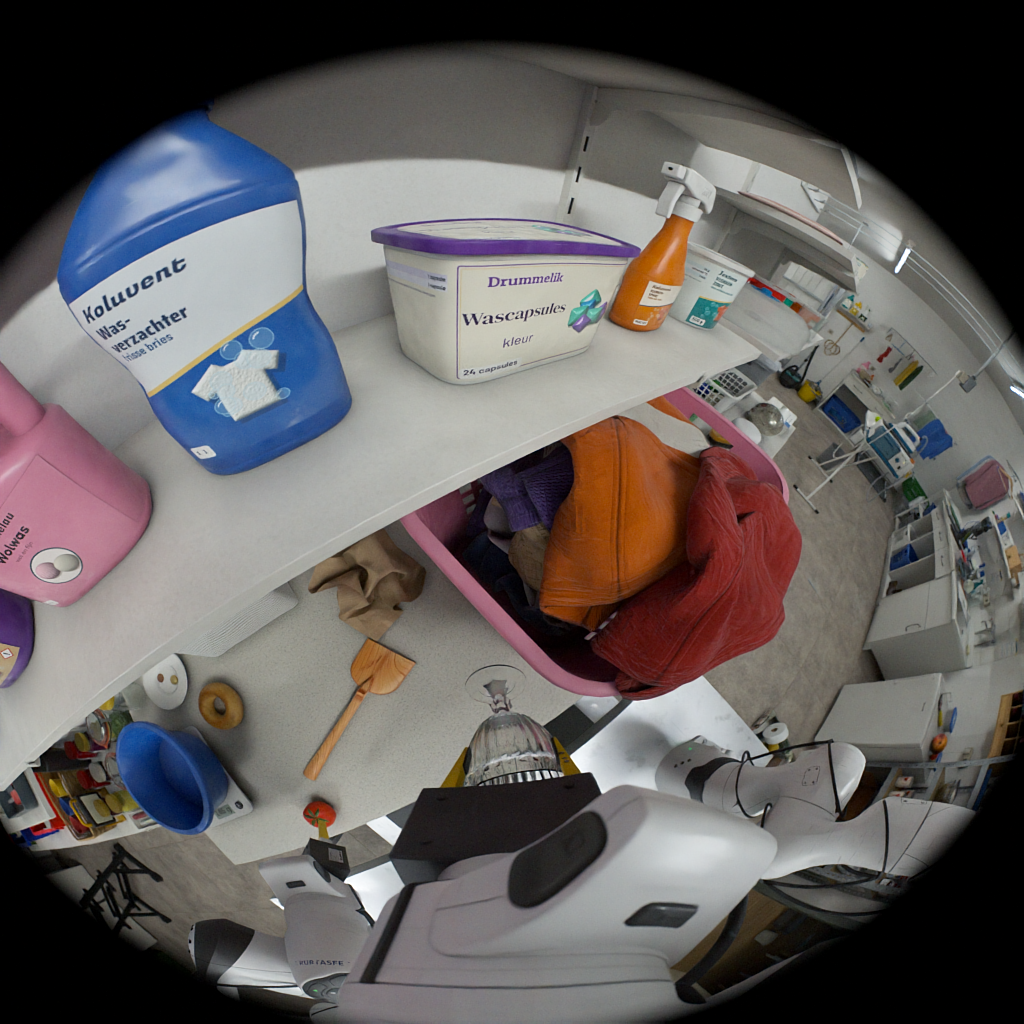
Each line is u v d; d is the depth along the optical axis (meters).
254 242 0.063
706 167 0.138
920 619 0.994
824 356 2.320
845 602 1.620
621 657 0.278
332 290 0.215
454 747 0.470
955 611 0.675
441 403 0.207
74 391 0.114
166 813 0.251
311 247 0.161
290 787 0.402
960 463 1.176
